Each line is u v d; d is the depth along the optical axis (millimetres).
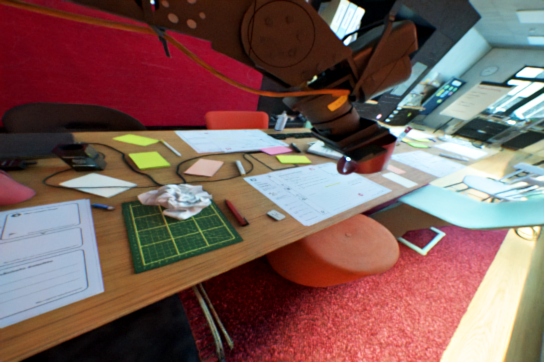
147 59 1144
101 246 315
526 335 858
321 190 584
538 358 784
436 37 2053
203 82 1410
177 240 346
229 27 133
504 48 4647
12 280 253
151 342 373
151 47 1102
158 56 1154
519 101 4967
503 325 881
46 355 338
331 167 751
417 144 1321
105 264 291
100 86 1164
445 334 794
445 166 1004
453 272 1090
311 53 145
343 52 148
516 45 4318
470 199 1168
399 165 905
